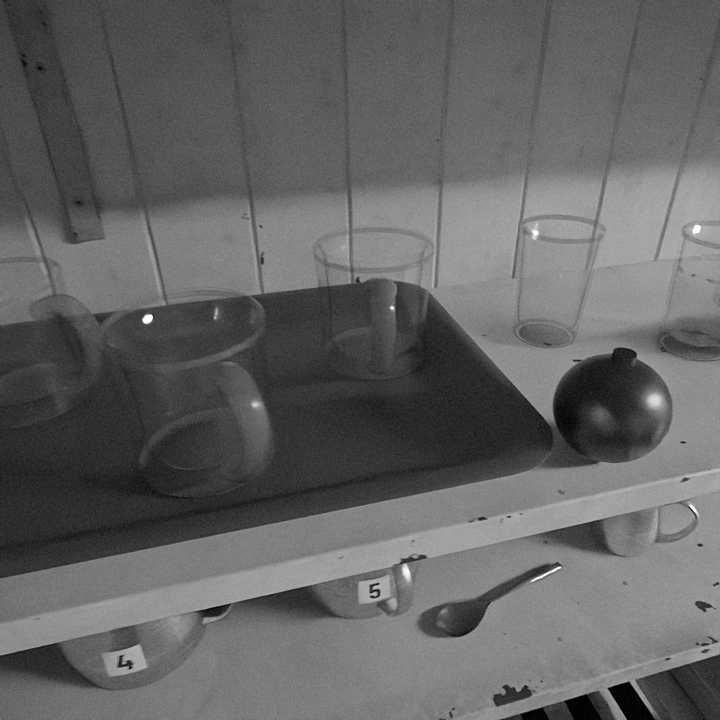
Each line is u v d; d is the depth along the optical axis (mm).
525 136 482
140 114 402
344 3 399
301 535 272
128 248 448
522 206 518
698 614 446
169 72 393
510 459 287
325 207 471
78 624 244
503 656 419
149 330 448
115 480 304
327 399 368
